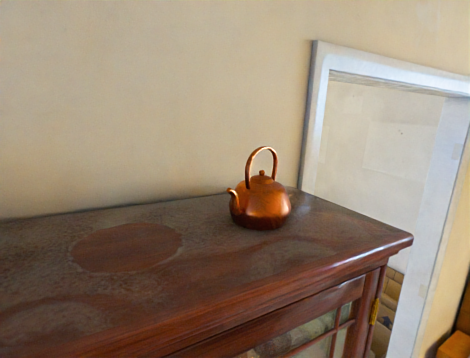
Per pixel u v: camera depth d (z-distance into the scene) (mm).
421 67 914
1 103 410
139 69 495
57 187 473
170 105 538
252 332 341
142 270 319
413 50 898
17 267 313
